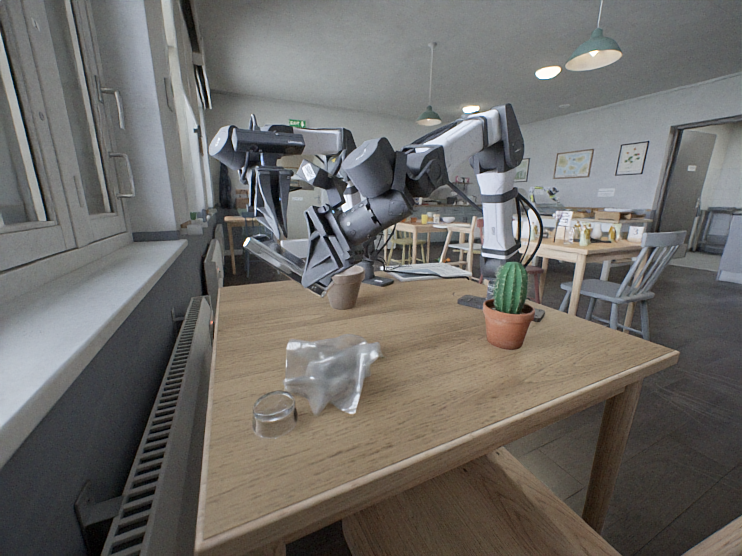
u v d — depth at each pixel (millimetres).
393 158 425
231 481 296
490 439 372
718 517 991
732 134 5877
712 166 5872
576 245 1888
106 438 457
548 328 658
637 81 4342
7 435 231
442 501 570
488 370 493
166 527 396
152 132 1142
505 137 565
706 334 2360
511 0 2606
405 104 5480
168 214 1220
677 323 2569
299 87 4686
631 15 2802
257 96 5089
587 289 1946
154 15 1232
